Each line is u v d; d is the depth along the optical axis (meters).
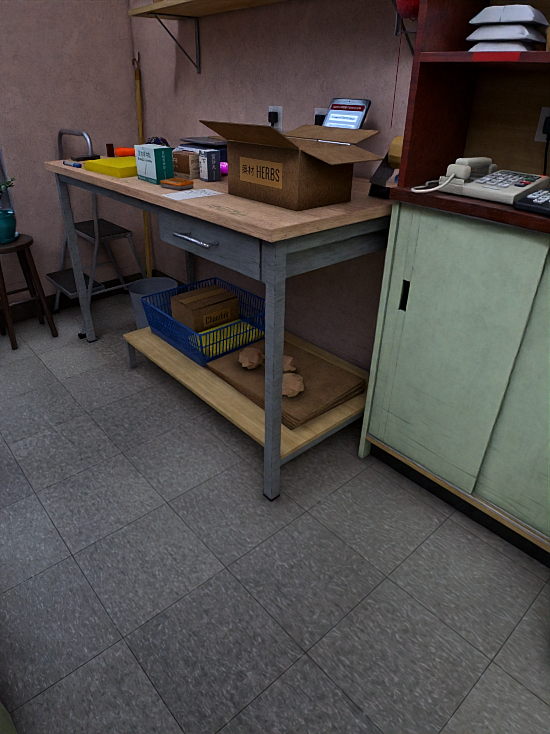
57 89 2.226
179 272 2.781
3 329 2.389
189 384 1.724
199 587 1.206
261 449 1.676
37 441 1.692
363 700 0.974
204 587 1.206
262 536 1.350
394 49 1.359
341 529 1.374
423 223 1.172
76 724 0.922
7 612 1.127
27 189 2.322
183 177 1.546
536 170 1.179
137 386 2.013
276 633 1.103
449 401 1.292
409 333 1.319
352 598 1.184
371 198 1.298
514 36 0.987
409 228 1.207
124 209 2.706
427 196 1.109
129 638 1.084
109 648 1.062
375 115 1.484
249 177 1.231
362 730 0.924
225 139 1.263
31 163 2.286
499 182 1.079
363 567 1.263
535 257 0.995
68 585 1.199
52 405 1.884
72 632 1.092
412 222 1.194
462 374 1.233
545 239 0.967
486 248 1.071
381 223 1.287
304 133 1.329
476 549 1.312
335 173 1.178
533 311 1.055
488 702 0.966
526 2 1.059
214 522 1.391
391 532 1.365
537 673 1.015
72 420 1.802
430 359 1.294
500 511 1.294
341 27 1.462
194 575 1.236
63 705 0.952
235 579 1.228
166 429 1.765
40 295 2.270
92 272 2.282
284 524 1.389
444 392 1.295
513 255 1.030
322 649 1.071
